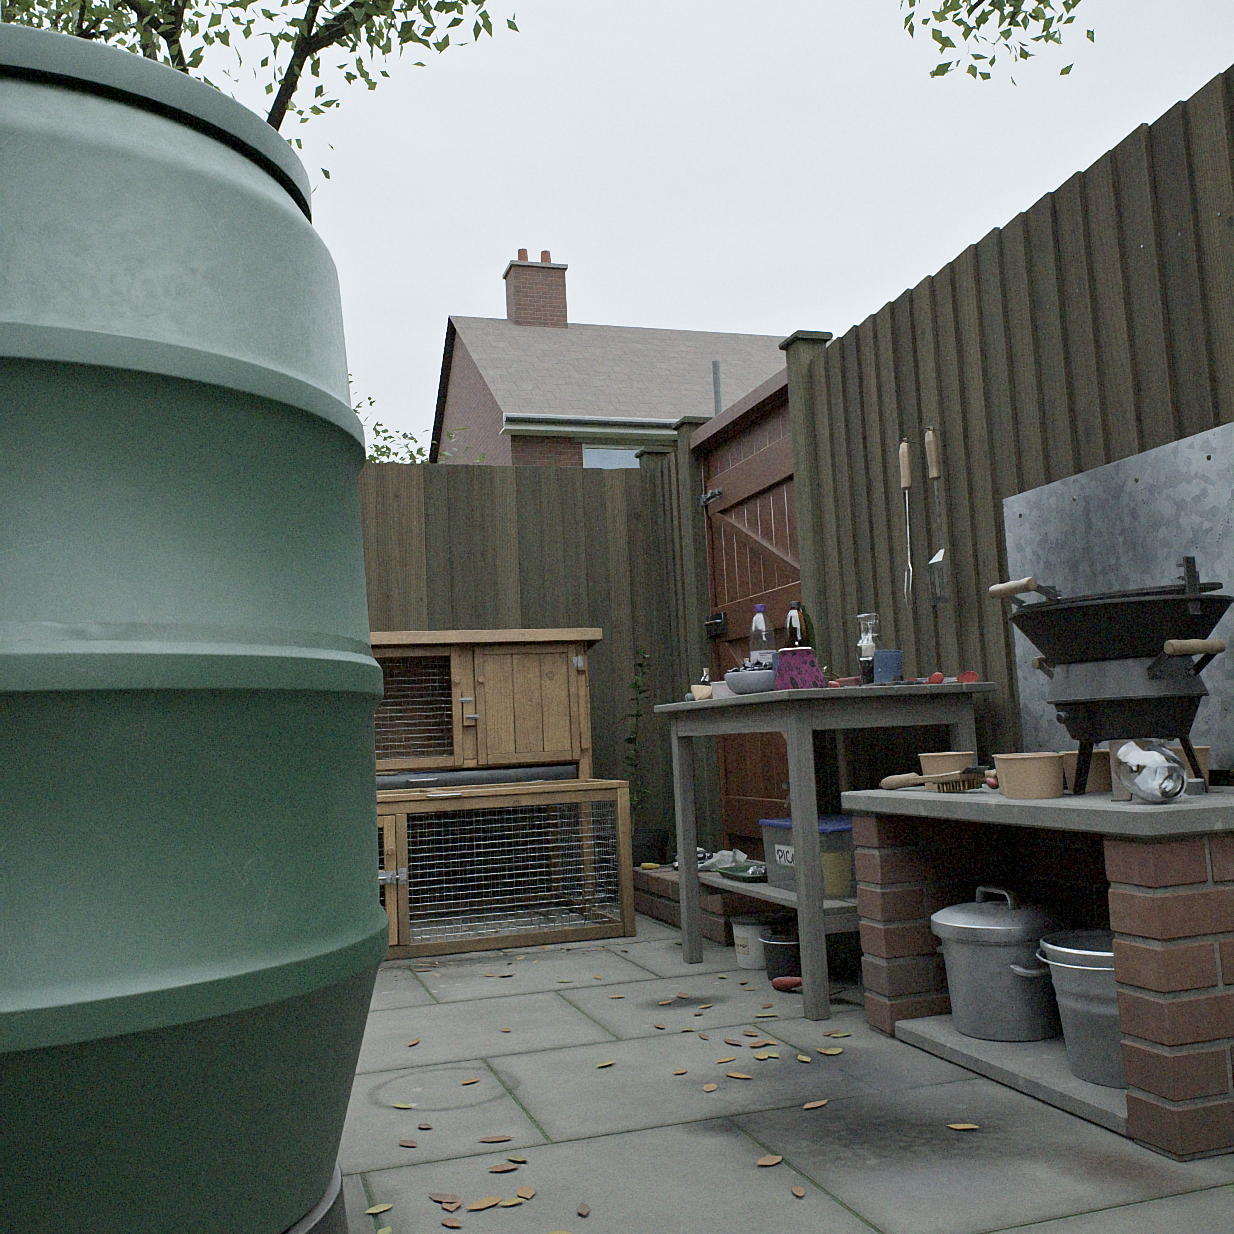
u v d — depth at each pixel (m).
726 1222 1.563
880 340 3.344
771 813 4.139
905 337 3.210
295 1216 0.823
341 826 0.848
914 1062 2.260
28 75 0.778
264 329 0.834
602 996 2.973
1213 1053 1.724
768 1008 2.759
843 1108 2.004
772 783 4.179
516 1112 2.071
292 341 0.860
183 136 0.825
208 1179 0.742
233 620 0.772
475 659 4.225
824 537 3.684
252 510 0.798
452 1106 2.123
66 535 0.713
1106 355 2.481
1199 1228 1.477
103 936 0.694
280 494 0.823
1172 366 2.311
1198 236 2.242
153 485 0.747
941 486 3.051
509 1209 1.641
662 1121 1.984
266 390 0.814
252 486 0.801
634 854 4.561
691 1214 1.594
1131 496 2.373
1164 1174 1.654
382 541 4.807
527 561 4.976
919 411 3.155
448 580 4.859
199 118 0.840
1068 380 2.592
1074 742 2.544
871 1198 1.619
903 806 2.345
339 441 0.906
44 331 0.719
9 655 0.681
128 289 0.759
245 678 0.764
